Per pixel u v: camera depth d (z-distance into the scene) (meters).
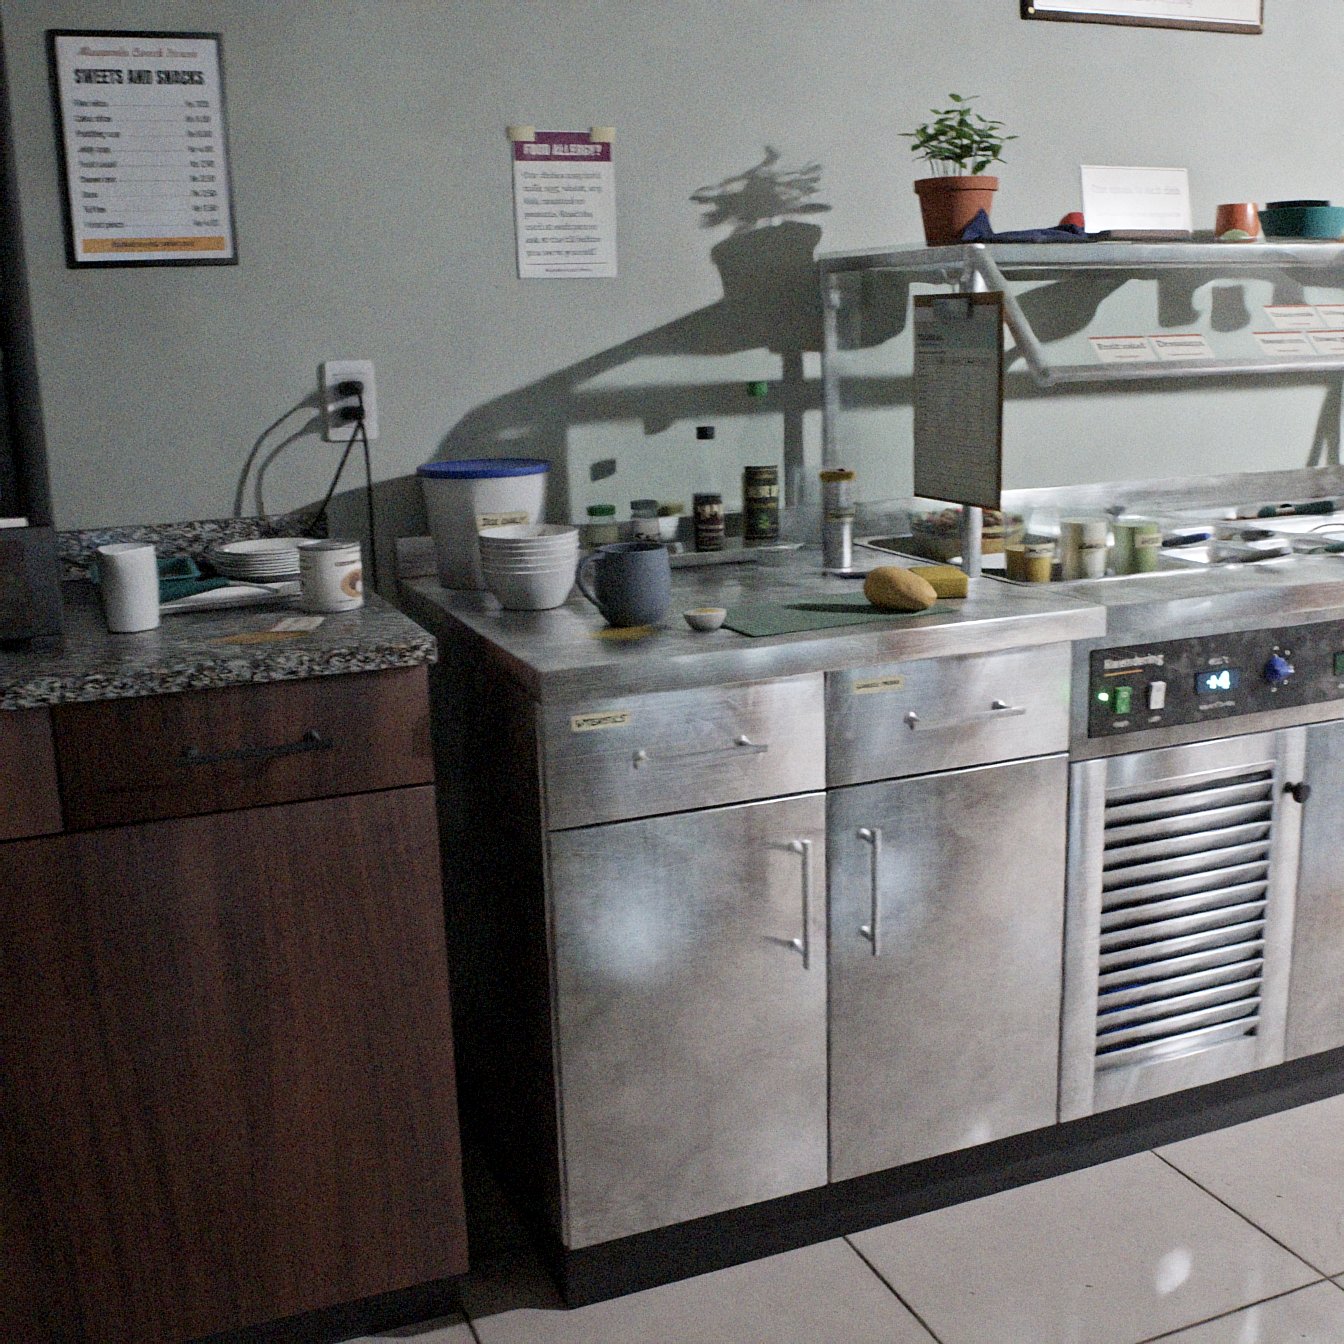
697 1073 1.867
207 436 2.212
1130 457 2.832
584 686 1.699
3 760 1.549
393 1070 1.776
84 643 1.700
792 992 1.897
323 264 2.227
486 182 2.293
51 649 1.672
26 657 1.634
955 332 2.098
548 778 1.720
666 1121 1.864
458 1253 1.853
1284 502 2.900
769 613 1.951
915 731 1.892
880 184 2.537
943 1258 2.031
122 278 2.128
